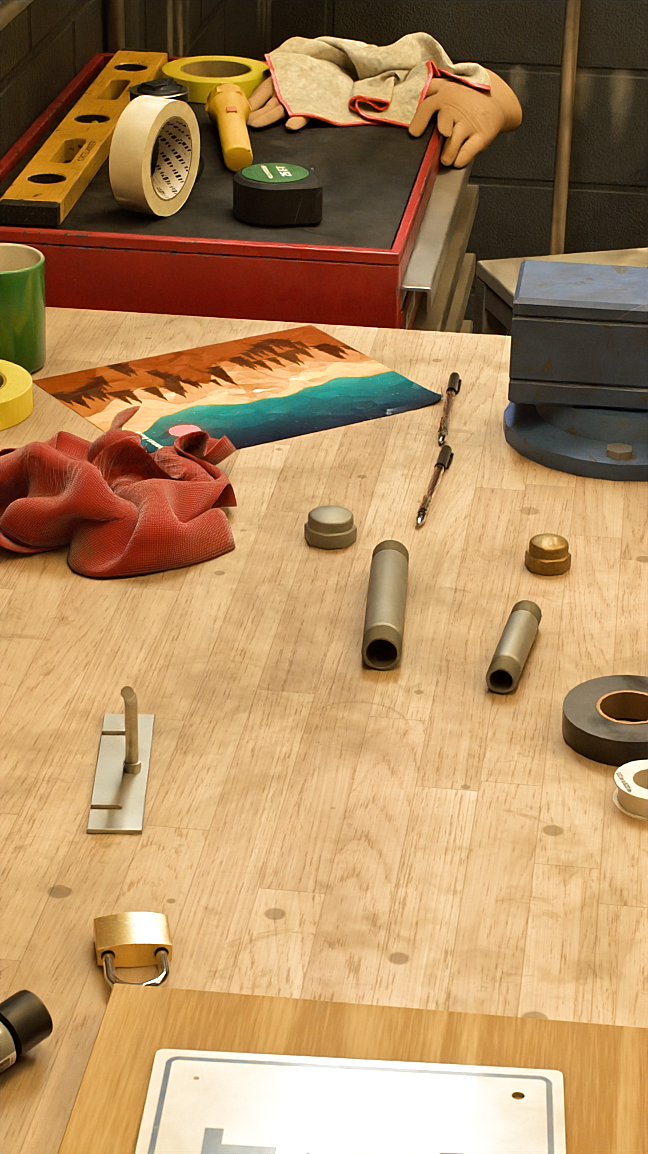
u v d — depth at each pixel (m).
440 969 1.340
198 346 2.195
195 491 1.838
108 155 2.570
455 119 2.706
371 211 2.420
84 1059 1.263
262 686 1.626
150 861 1.432
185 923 1.375
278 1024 1.260
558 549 1.779
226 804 1.491
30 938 1.359
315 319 2.318
